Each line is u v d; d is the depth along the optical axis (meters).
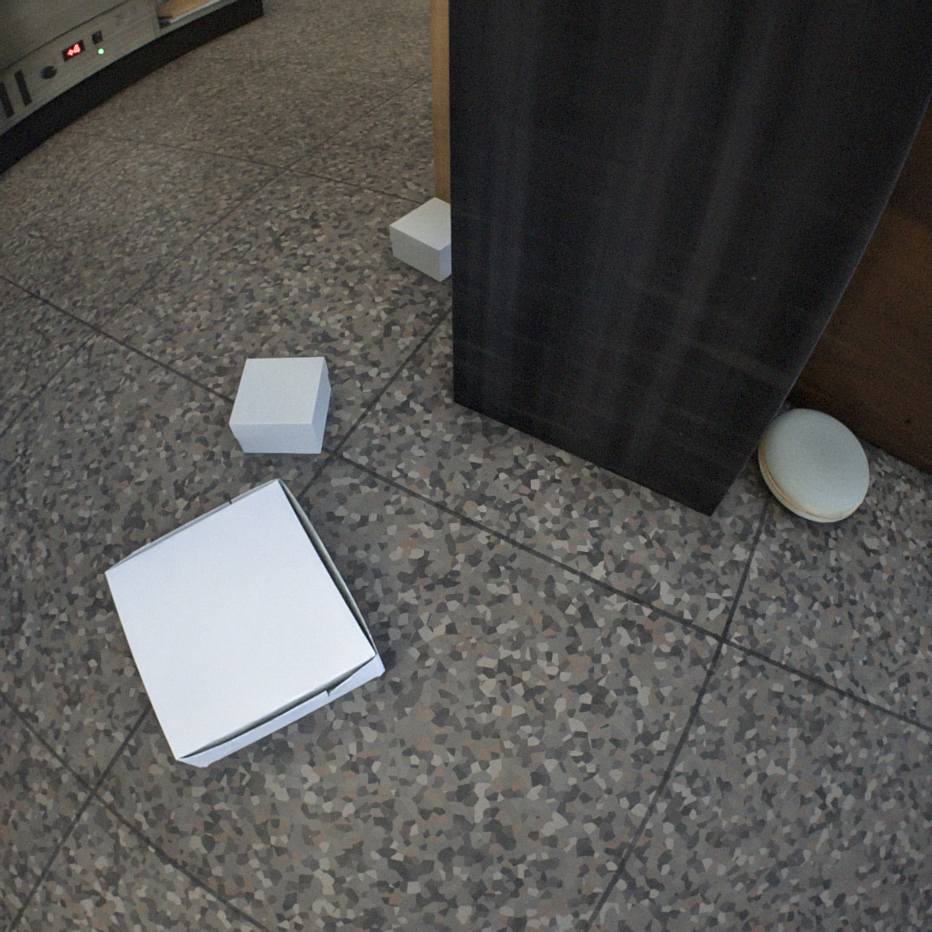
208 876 0.392
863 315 0.519
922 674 0.477
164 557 0.493
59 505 0.574
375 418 0.636
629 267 0.413
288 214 0.836
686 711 0.476
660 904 0.386
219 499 0.583
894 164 0.255
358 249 0.786
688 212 0.356
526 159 0.385
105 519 0.567
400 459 0.610
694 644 0.509
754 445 0.476
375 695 0.486
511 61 0.330
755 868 0.396
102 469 0.600
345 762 0.454
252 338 0.699
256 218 0.833
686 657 0.503
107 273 0.780
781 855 0.400
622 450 0.569
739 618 0.521
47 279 0.784
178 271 0.773
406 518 0.575
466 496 0.588
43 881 0.363
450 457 0.612
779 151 0.291
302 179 0.889
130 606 0.467
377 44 1.241
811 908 0.368
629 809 0.433
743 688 0.485
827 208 0.300
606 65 0.304
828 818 0.413
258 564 0.493
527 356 0.538
